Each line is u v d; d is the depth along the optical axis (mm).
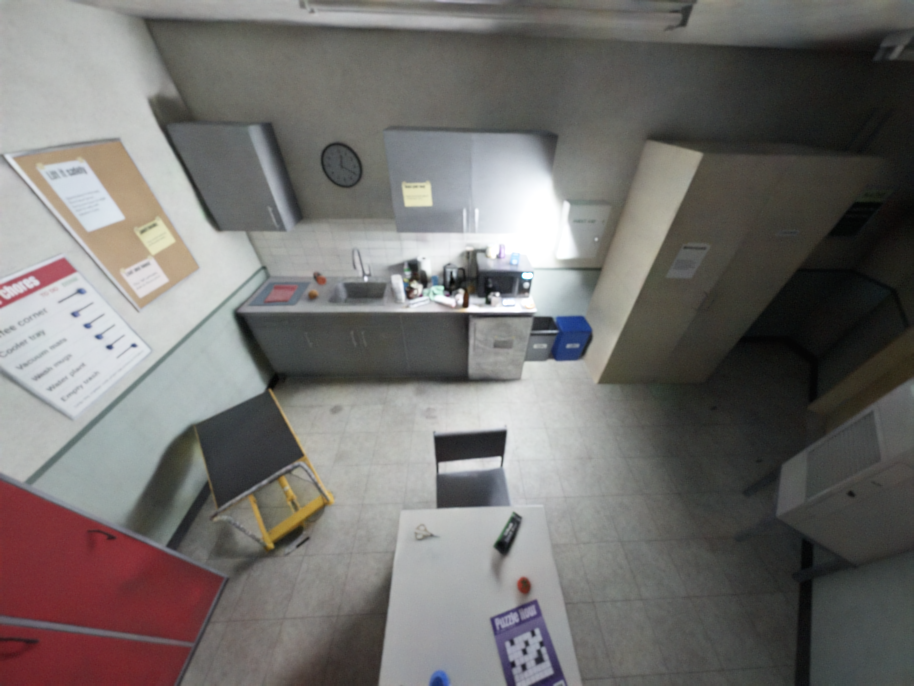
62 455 1364
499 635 1120
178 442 1937
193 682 1491
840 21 1287
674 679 1542
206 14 1573
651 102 2104
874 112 2157
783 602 1792
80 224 1428
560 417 2782
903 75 2063
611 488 2289
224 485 1617
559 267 2930
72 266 1394
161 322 1832
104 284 1535
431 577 1252
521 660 1071
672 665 1580
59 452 1354
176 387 1926
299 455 1760
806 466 1780
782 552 1992
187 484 1998
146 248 1735
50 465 1323
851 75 2052
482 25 1616
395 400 2883
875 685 1240
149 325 1760
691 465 2451
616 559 1938
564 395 2988
